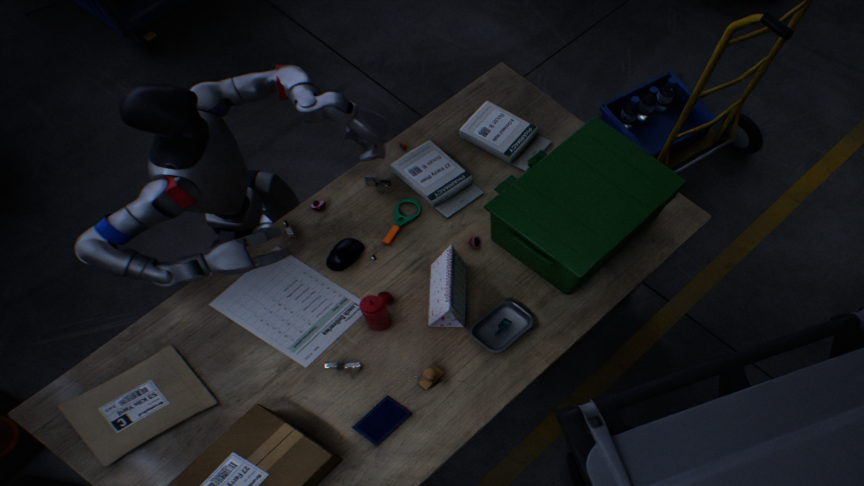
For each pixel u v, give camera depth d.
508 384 1.827
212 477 1.533
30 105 2.787
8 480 2.373
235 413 1.713
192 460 1.667
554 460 2.645
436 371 1.744
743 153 3.183
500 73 2.114
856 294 3.041
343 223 1.900
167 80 2.902
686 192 3.081
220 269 1.677
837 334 1.845
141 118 1.471
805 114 3.296
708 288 2.953
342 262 1.834
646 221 1.897
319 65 3.021
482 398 1.807
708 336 2.886
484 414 1.795
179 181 1.622
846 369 1.767
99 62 2.885
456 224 1.945
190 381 1.708
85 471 1.627
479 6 3.228
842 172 3.225
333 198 1.918
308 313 1.811
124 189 2.736
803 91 3.335
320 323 1.807
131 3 2.772
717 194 3.099
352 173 1.949
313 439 1.693
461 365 1.825
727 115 3.234
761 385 1.723
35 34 2.883
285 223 1.831
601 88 3.184
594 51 3.240
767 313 2.955
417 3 3.187
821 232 3.112
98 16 2.736
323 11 3.106
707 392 2.811
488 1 3.244
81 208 2.689
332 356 1.787
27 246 2.617
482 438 2.633
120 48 2.917
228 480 1.536
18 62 2.836
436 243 1.920
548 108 2.100
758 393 1.716
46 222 2.654
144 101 1.461
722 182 3.122
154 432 1.660
